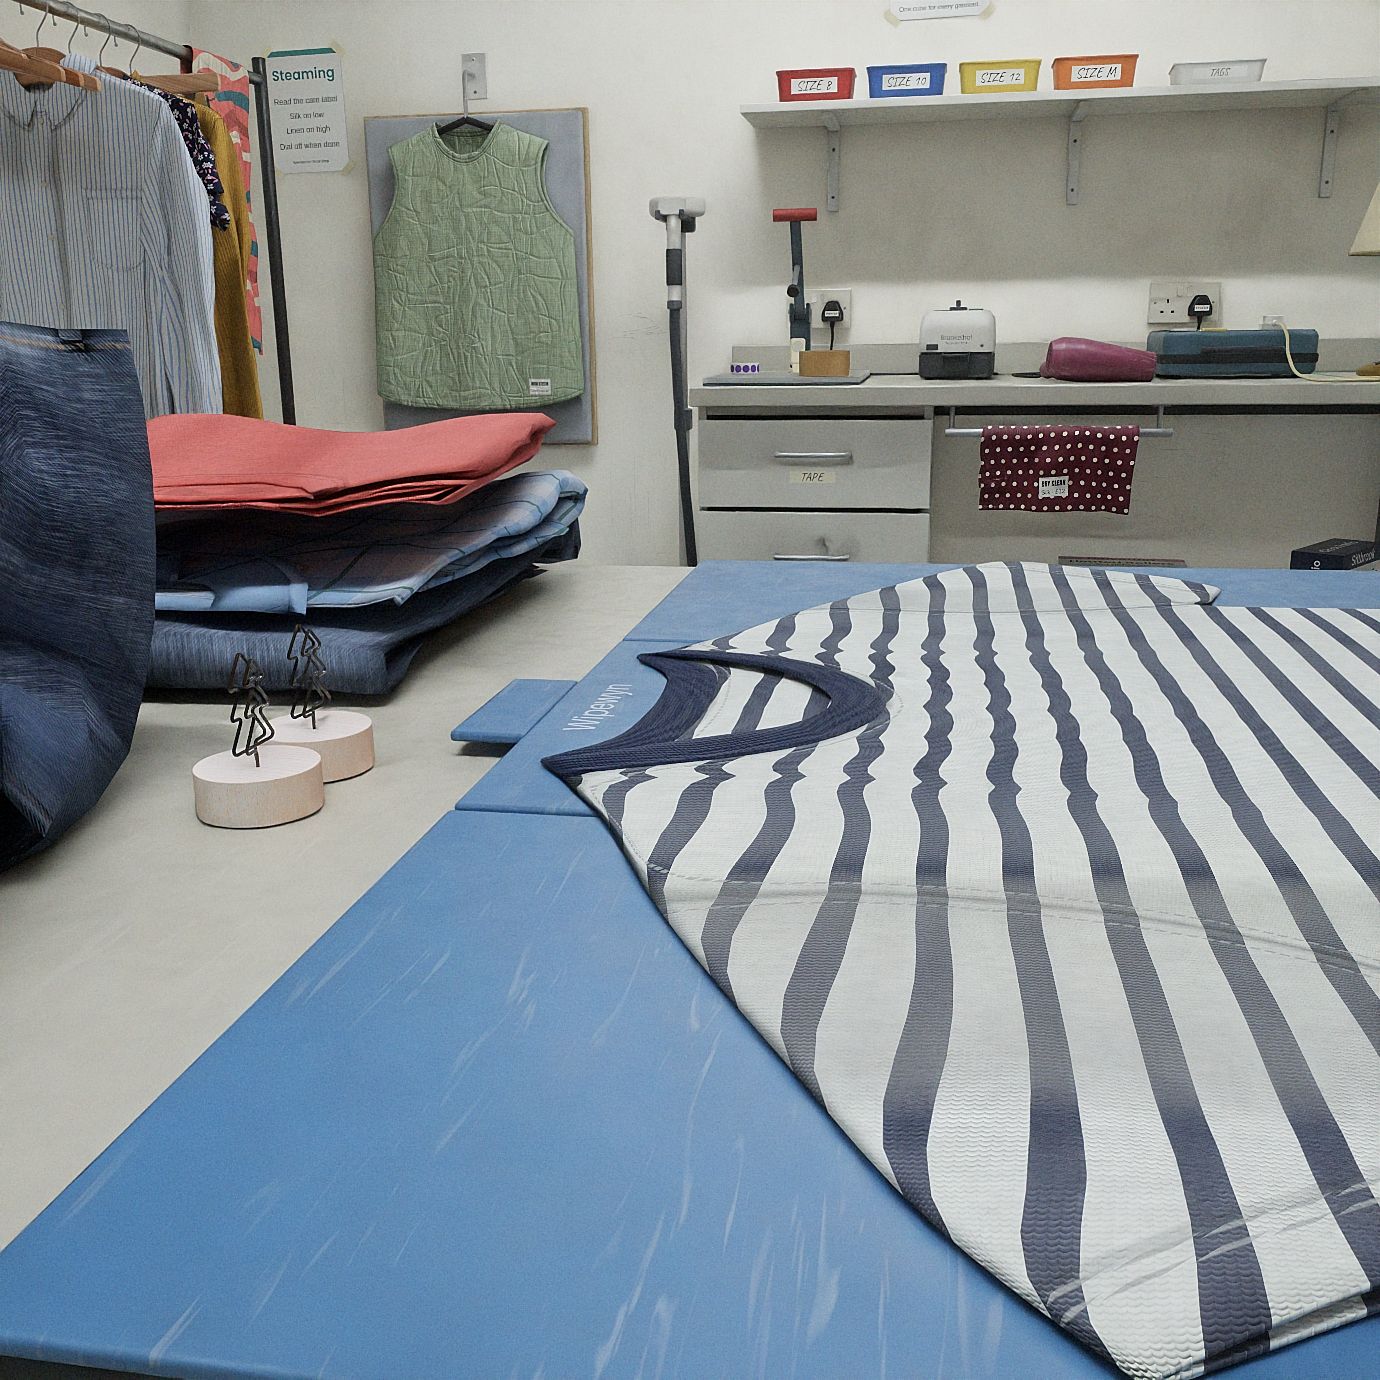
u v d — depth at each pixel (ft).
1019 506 8.371
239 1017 0.955
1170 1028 0.889
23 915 1.207
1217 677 1.766
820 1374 0.621
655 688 1.810
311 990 0.991
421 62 10.450
